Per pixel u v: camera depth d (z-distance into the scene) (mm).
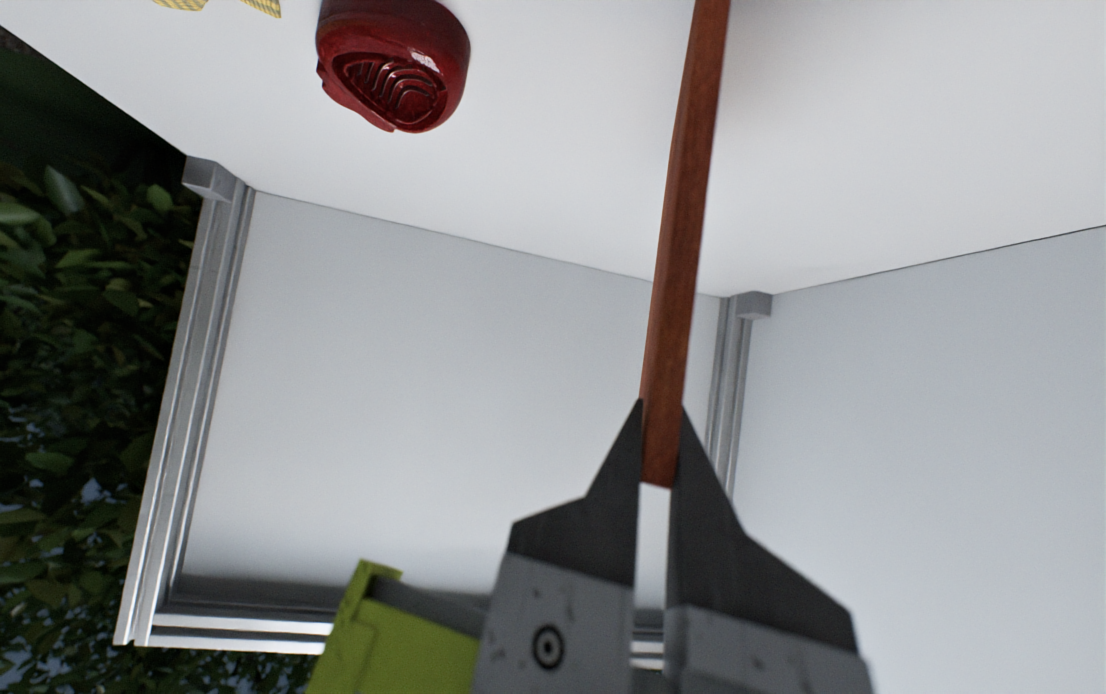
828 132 234
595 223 436
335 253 548
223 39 248
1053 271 297
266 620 481
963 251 349
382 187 442
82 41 276
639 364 625
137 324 2084
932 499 351
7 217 1635
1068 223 281
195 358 477
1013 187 253
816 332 499
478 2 190
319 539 531
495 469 577
